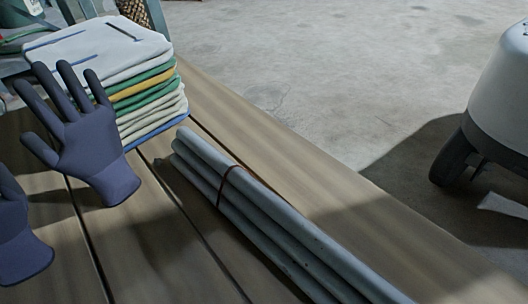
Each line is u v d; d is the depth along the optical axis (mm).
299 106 1001
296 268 352
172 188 502
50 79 346
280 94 1067
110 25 657
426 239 395
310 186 481
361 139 852
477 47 1222
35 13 1552
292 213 357
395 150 807
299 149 550
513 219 622
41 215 480
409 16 1542
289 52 1323
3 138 655
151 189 504
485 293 339
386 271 368
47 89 349
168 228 442
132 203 484
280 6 1831
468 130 546
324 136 875
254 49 1377
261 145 566
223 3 1978
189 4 2028
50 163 382
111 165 441
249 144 571
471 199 668
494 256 566
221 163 434
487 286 344
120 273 394
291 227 348
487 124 492
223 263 394
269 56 1308
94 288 381
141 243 427
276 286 366
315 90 1068
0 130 680
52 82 349
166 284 378
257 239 390
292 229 347
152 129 600
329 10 1705
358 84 1076
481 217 632
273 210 366
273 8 1812
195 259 402
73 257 418
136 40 571
